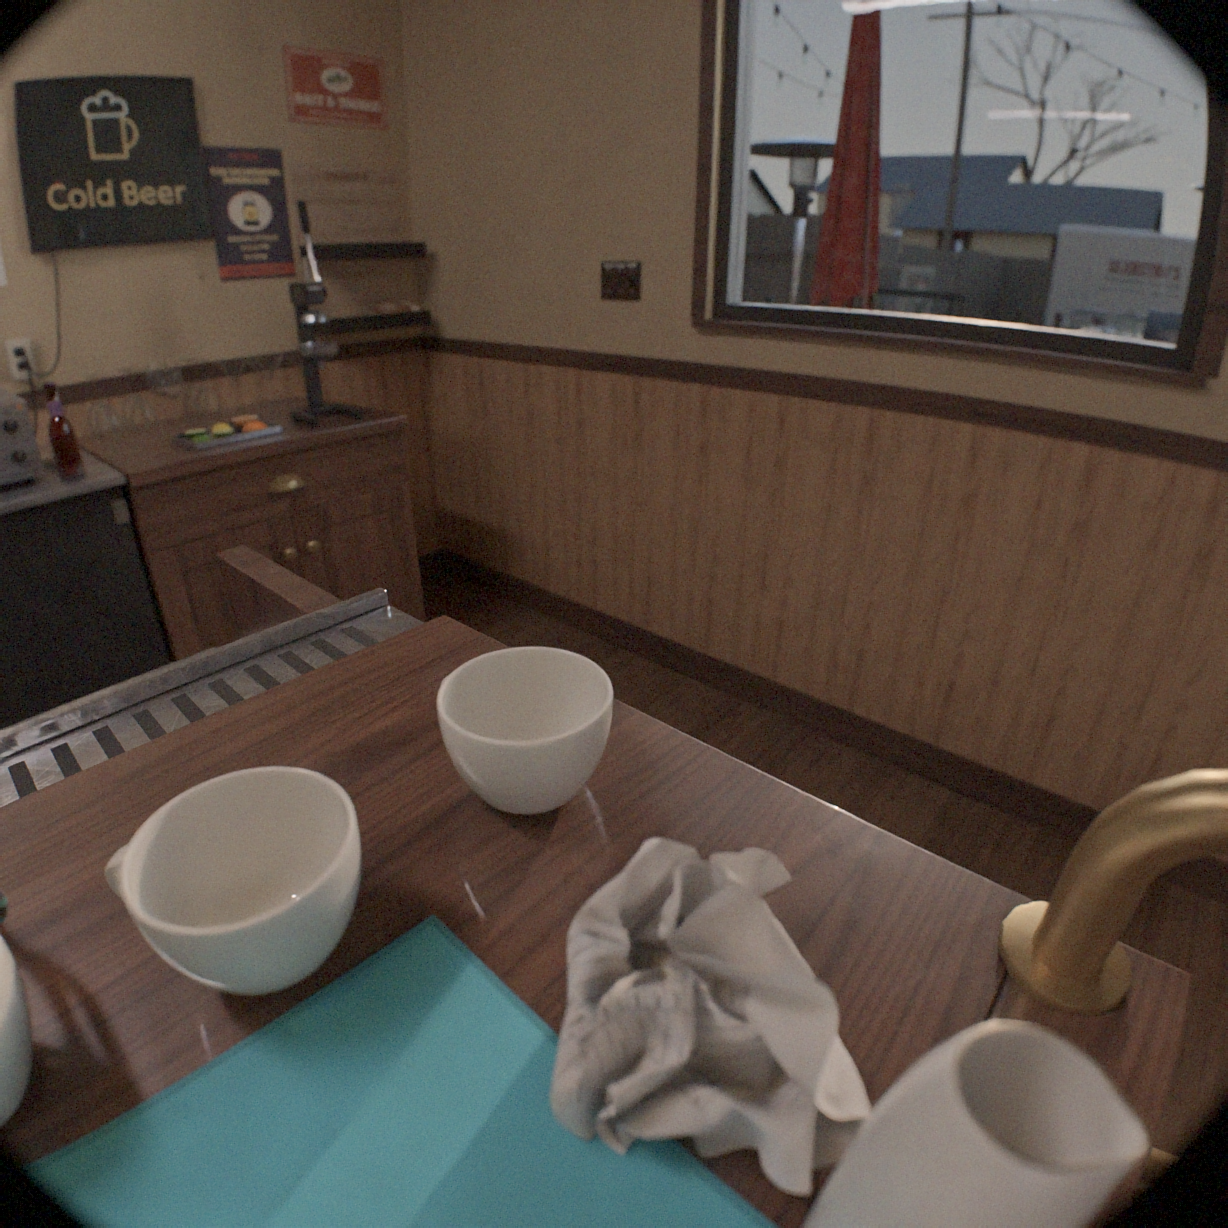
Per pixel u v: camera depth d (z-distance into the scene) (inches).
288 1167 8.53
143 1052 9.98
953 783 76.17
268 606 30.77
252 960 9.69
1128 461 55.30
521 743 13.20
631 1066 9.46
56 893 12.71
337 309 100.56
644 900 11.48
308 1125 9.09
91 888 12.91
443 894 13.18
